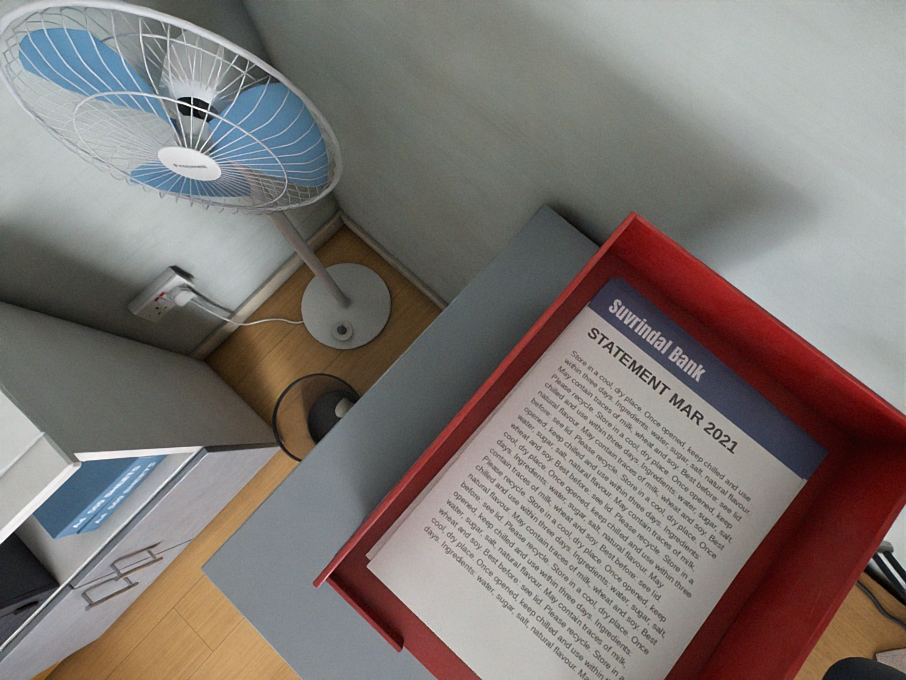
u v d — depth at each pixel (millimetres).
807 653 265
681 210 459
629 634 317
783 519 334
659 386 351
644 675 312
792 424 346
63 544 954
